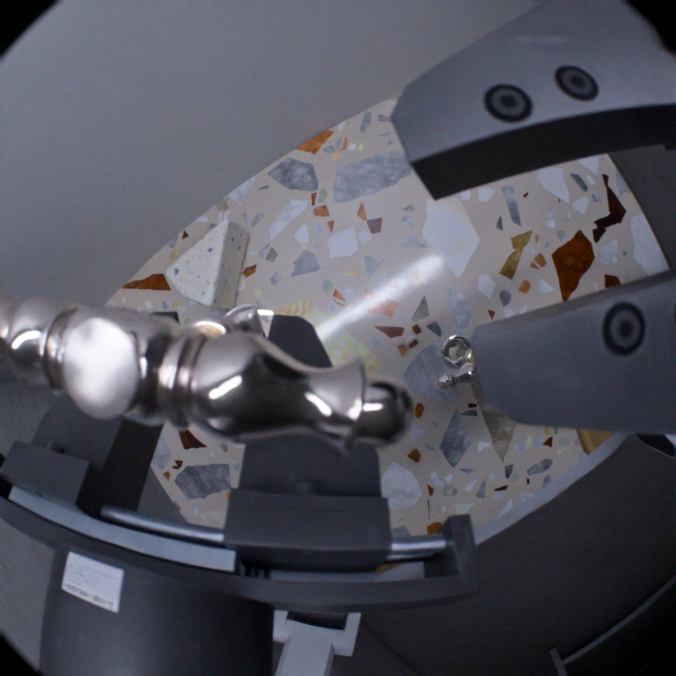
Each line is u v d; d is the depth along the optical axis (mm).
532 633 1319
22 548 400
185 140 293
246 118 316
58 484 58
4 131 118
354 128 418
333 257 432
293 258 438
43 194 211
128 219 349
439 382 267
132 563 54
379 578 454
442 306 419
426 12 243
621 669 1200
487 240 406
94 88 157
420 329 424
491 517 424
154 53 166
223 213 447
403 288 424
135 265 453
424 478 433
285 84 293
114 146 233
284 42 230
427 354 424
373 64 318
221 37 188
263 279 445
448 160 51
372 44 279
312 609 64
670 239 970
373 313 430
